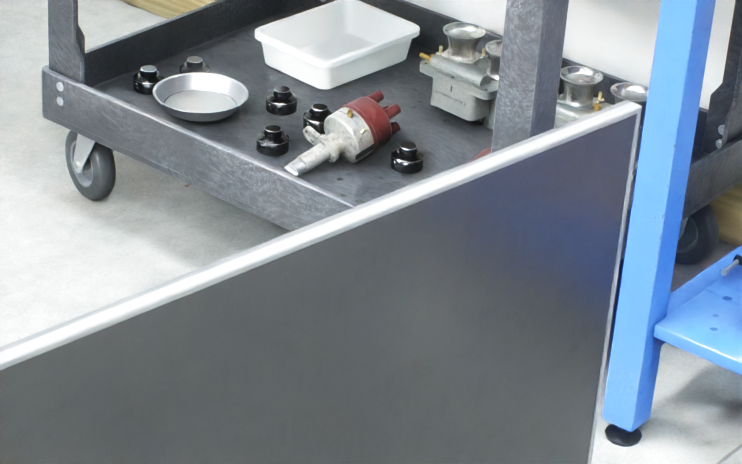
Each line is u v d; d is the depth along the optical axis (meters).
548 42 2.472
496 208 2.103
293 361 1.965
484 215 2.093
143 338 1.798
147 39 3.254
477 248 2.108
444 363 2.150
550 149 2.130
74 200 3.223
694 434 2.732
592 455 2.674
